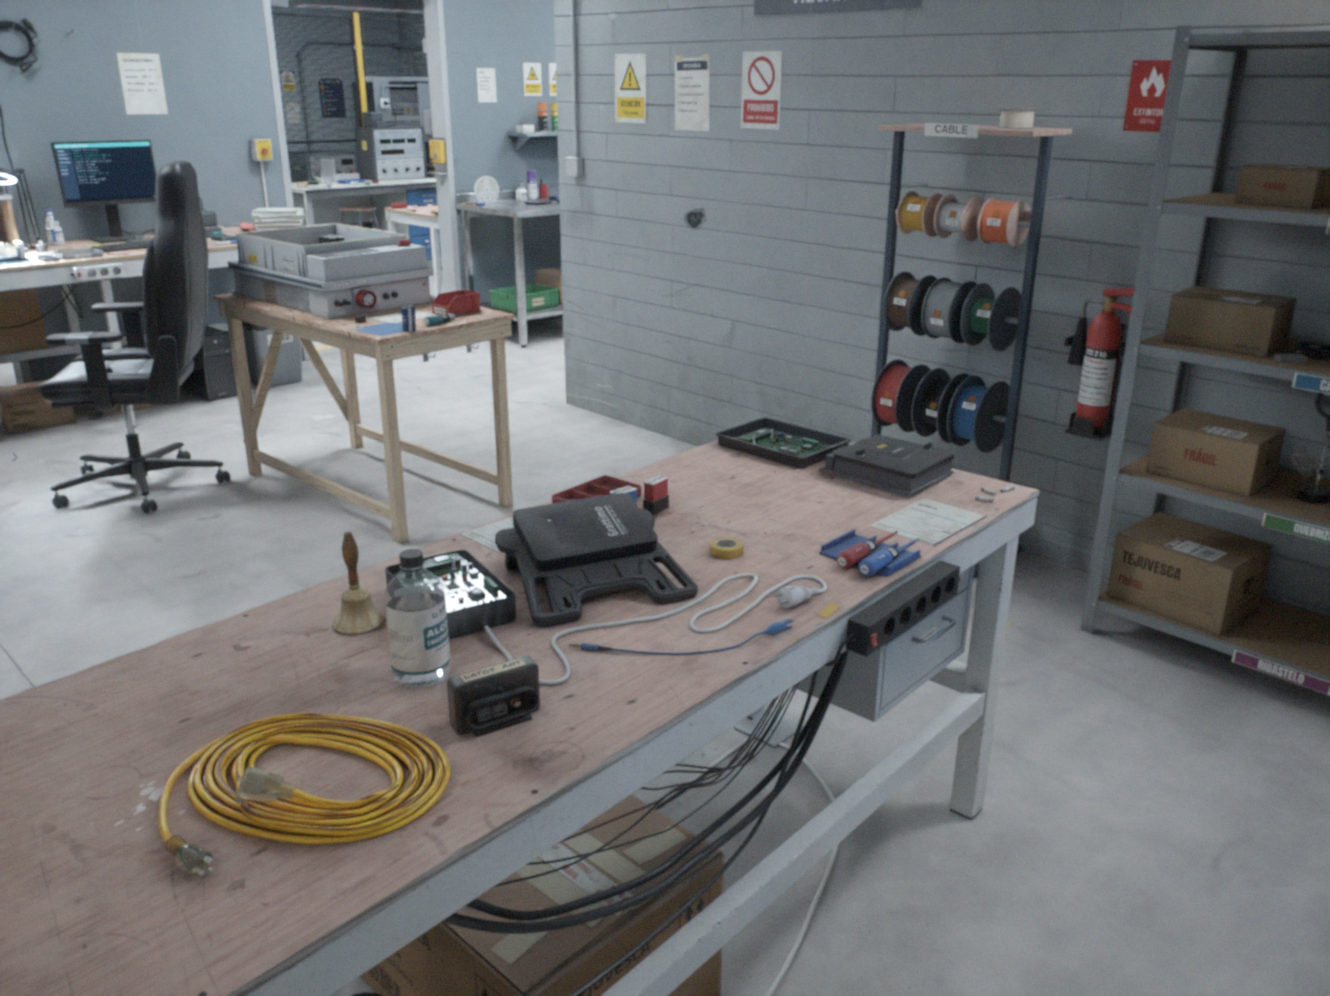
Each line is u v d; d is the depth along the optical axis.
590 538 1.897
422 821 1.293
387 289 4.259
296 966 1.104
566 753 1.426
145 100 5.740
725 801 2.649
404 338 3.859
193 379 5.944
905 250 4.124
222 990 1.051
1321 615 3.342
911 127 3.639
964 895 2.349
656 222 5.060
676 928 1.903
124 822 1.288
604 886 1.856
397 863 1.224
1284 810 2.632
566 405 5.873
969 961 2.172
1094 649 3.376
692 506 2.259
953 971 2.147
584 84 5.175
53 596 3.669
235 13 5.942
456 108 7.037
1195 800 2.667
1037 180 3.473
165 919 1.140
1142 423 3.628
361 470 4.873
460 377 6.410
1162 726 2.973
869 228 4.216
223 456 5.040
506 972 1.688
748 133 4.531
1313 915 2.299
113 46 5.571
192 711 1.514
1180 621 3.292
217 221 6.166
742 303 4.792
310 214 8.968
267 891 1.180
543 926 1.501
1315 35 2.638
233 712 1.513
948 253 3.994
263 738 1.421
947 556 2.083
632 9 4.830
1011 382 3.717
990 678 2.447
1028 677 3.214
